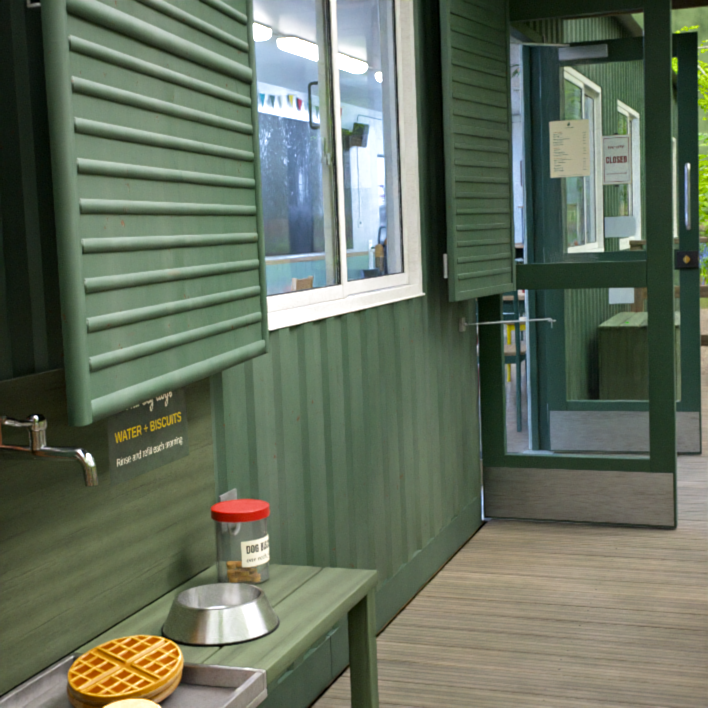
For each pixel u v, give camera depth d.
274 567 2.476
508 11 4.484
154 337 1.943
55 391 1.975
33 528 1.916
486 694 3.065
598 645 3.387
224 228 2.319
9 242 1.898
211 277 2.235
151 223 1.940
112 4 1.803
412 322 3.932
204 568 2.480
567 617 3.636
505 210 4.489
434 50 4.183
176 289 2.049
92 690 1.821
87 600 2.064
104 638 2.080
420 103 4.018
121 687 1.821
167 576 2.331
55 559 1.974
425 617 3.686
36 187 1.947
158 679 1.828
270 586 2.344
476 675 3.196
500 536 4.602
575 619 3.615
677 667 3.202
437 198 4.212
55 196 1.628
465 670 3.235
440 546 4.225
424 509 4.041
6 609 1.850
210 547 2.506
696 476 5.531
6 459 1.797
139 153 1.896
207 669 1.921
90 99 1.717
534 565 4.198
